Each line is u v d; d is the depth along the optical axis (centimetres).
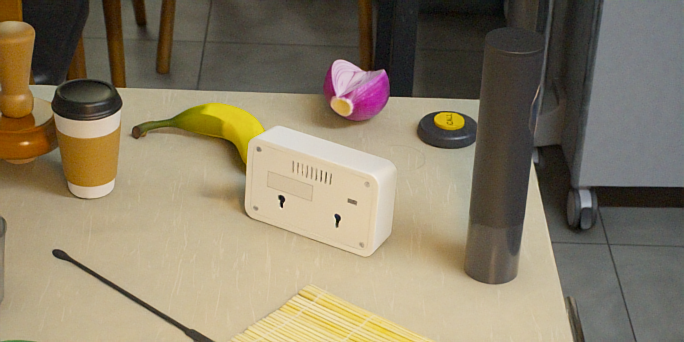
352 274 138.0
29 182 149.5
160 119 161.6
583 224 281.3
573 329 143.5
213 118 156.1
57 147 151.2
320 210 140.9
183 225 143.9
